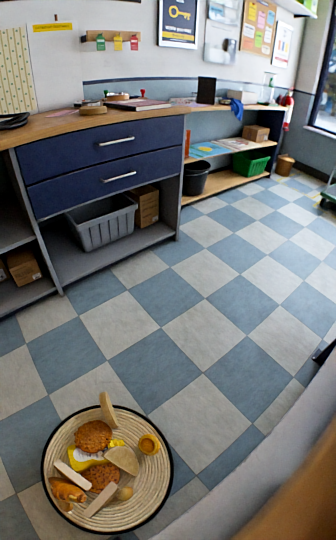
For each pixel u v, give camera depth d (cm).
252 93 177.9
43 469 61.8
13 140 70.4
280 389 94.4
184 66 148.4
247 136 219.7
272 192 229.1
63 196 96.8
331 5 150.6
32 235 100.7
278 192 230.1
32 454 72.1
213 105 154.3
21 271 118.2
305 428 66.9
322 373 81.3
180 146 119.8
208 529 46.6
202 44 143.4
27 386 92.2
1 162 117.4
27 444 74.6
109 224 140.0
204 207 200.7
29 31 77.2
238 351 108.7
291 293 134.7
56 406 87.4
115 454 64.5
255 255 158.3
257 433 81.4
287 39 180.9
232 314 124.1
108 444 68.4
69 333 113.3
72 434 72.7
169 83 151.2
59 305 125.3
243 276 144.1
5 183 125.7
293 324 119.1
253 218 191.4
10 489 60.8
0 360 99.4
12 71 84.8
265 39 167.5
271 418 85.5
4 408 83.6
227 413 88.1
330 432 20.0
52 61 92.9
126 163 106.7
